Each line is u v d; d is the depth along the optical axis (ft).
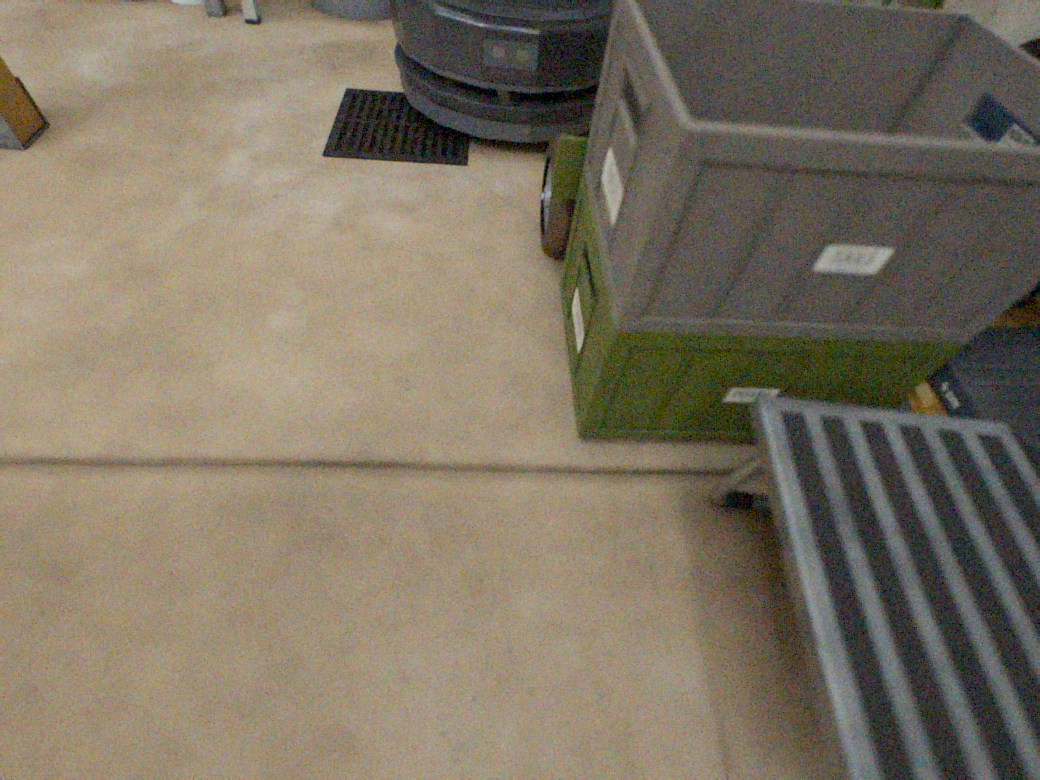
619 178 1.767
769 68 2.002
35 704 1.620
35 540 1.901
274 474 2.135
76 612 1.776
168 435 2.194
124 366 2.377
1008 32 3.513
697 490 2.270
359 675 1.741
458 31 3.108
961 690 1.181
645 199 1.498
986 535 1.419
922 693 1.165
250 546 1.956
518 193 3.459
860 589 1.297
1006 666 1.217
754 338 1.816
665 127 1.320
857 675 1.174
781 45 1.940
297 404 2.342
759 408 1.619
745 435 2.346
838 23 1.892
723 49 1.943
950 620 1.267
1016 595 1.326
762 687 1.832
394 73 4.317
